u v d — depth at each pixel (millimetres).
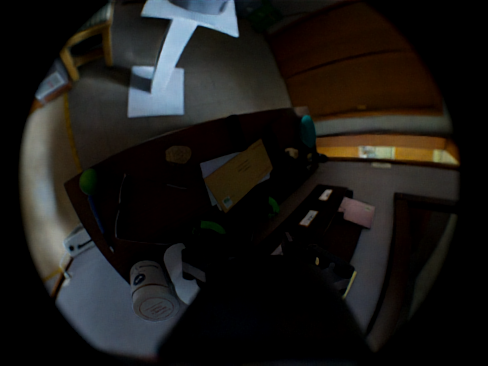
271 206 505
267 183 481
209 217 361
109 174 213
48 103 306
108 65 558
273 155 488
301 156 606
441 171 228
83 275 337
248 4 922
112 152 749
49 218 409
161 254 287
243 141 350
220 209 376
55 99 346
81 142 584
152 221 275
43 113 294
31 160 276
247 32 1300
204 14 249
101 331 125
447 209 115
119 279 338
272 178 494
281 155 515
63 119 446
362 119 1196
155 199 277
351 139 1341
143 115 844
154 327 185
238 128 340
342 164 719
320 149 2115
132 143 834
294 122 558
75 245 393
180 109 1008
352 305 147
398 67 569
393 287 112
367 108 1123
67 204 533
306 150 632
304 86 1606
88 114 582
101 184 186
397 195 292
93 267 400
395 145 928
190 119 1082
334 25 789
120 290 289
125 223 237
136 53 685
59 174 482
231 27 318
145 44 701
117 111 724
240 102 1360
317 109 1641
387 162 522
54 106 358
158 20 673
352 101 1230
